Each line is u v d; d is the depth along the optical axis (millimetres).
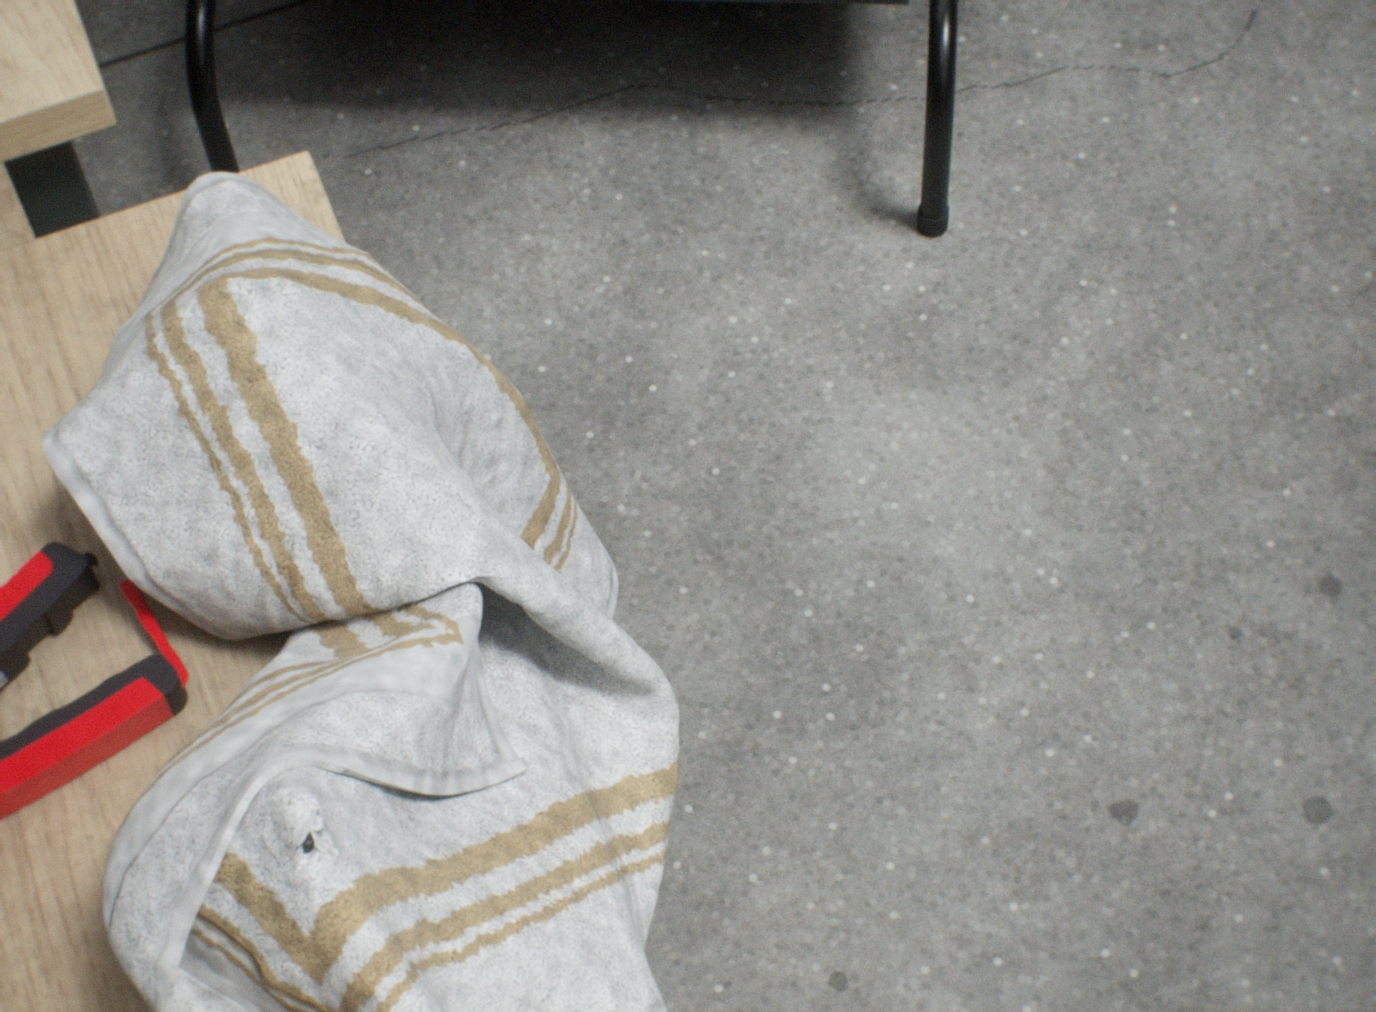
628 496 1971
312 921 870
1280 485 1951
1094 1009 1743
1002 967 1762
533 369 2036
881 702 1870
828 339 2039
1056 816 1818
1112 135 2133
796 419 2001
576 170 2138
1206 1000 1743
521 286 2078
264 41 2226
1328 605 1896
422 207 2125
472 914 926
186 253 1079
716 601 1920
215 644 1073
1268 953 1759
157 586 1036
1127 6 2206
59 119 1161
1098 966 1759
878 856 1808
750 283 2070
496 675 1047
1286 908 1775
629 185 2127
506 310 2067
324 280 1055
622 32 2214
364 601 994
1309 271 2053
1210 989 1747
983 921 1780
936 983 1758
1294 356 2012
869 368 2023
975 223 2092
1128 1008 1743
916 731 1857
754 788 1839
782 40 2202
